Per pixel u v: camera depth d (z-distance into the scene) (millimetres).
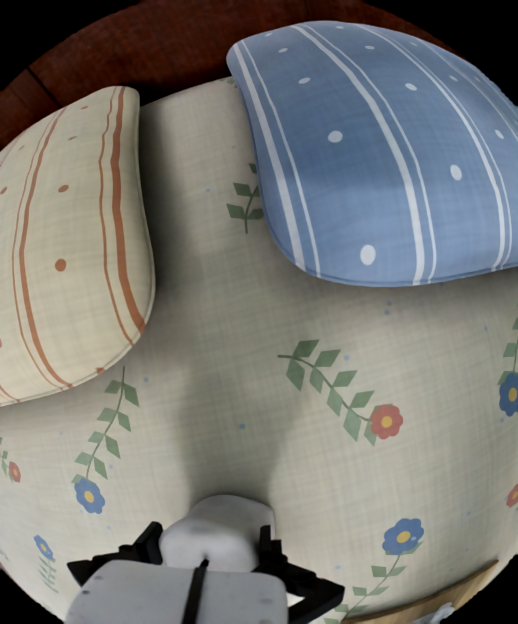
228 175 306
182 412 265
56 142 234
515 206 151
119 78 341
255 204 294
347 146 175
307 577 133
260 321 268
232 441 255
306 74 194
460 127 148
